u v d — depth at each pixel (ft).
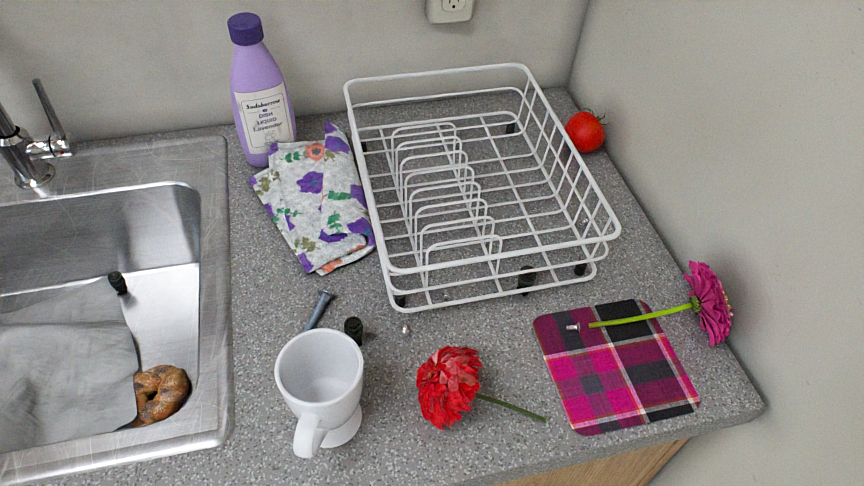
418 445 2.055
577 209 2.826
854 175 1.720
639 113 2.783
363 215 2.586
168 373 2.704
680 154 2.524
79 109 2.868
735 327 2.345
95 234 2.930
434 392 1.929
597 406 2.168
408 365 2.254
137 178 2.830
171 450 1.995
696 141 2.406
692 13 2.306
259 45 2.483
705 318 2.399
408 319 2.387
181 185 2.832
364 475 1.981
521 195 2.872
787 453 2.163
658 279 2.572
